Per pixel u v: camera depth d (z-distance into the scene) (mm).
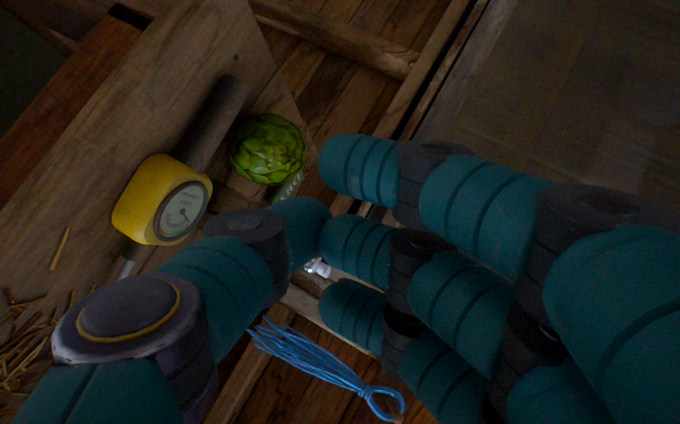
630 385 51
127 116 317
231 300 110
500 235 89
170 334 84
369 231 146
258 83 473
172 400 76
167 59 326
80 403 66
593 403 74
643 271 58
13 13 636
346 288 168
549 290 73
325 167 137
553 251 78
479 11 879
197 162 381
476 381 122
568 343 67
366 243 142
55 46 720
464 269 120
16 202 293
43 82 721
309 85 981
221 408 699
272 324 661
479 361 103
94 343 81
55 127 345
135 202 346
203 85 384
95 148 304
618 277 60
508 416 90
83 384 70
